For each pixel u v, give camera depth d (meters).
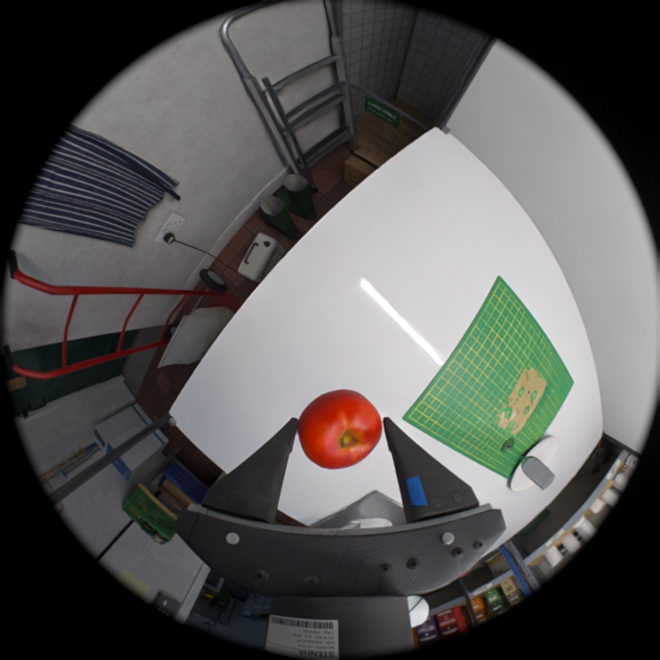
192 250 0.977
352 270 0.467
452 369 0.479
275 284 0.476
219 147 0.597
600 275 0.287
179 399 0.521
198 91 0.314
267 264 1.027
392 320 0.475
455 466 0.512
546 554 0.333
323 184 1.138
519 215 0.428
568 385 0.469
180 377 1.304
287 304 0.480
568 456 0.505
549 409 0.481
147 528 0.687
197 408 0.520
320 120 0.847
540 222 0.398
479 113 0.279
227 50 0.228
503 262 0.447
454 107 0.304
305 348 0.489
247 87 0.418
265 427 0.515
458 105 0.300
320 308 0.478
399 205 0.446
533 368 0.468
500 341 0.467
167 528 0.755
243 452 0.529
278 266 0.472
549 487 0.526
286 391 0.502
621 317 0.257
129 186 0.371
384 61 0.578
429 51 0.427
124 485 0.869
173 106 0.302
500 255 0.446
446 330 0.473
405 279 0.465
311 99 0.551
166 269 0.893
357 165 0.918
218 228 1.029
